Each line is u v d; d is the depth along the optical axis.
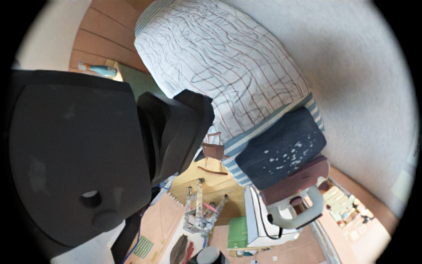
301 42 0.091
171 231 1.200
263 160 0.179
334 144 0.141
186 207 1.140
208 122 0.088
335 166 0.147
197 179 1.380
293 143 0.151
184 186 1.611
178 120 0.051
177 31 0.173
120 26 0.160
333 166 0.156
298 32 0.077
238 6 0.119
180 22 0.161
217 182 1.376
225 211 1.558
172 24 0.167
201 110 0.077
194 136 0.083
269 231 0.412
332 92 0.095
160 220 1.246
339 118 0.100
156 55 0.209
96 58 0.193
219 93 0.200
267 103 0.177
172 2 0.131
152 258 0.531
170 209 1.602
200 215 0.858
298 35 0.084
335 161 0.146
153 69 0.218
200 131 0.083
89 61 0.167
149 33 0.189
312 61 0.101
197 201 1.017
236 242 0.943
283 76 0.150
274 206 0.168
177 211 1.690
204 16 0.143
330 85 0.091
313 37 0.058
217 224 1.817
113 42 0.207
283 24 0.089
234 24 0.136
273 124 0.186
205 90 0.205
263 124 0.193
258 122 0.193
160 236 0.981
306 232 0.505
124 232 0.089
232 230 1.242
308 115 0.131
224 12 0.127
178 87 0.219
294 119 0.150
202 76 0.198
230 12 0.122
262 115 0.187
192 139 0.084
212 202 1.509
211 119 0.090
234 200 1.407
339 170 0.125
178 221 1.480
